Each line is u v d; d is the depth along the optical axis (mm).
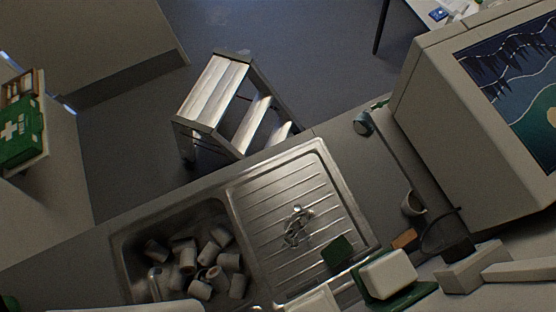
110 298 924
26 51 1593
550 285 274
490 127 497
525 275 315
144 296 986
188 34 2522
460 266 415
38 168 1530
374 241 1035
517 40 577
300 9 2674
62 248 977
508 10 615
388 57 2489
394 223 1066
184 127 1366
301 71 2403
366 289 692
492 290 362
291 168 1139
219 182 1100
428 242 1043
